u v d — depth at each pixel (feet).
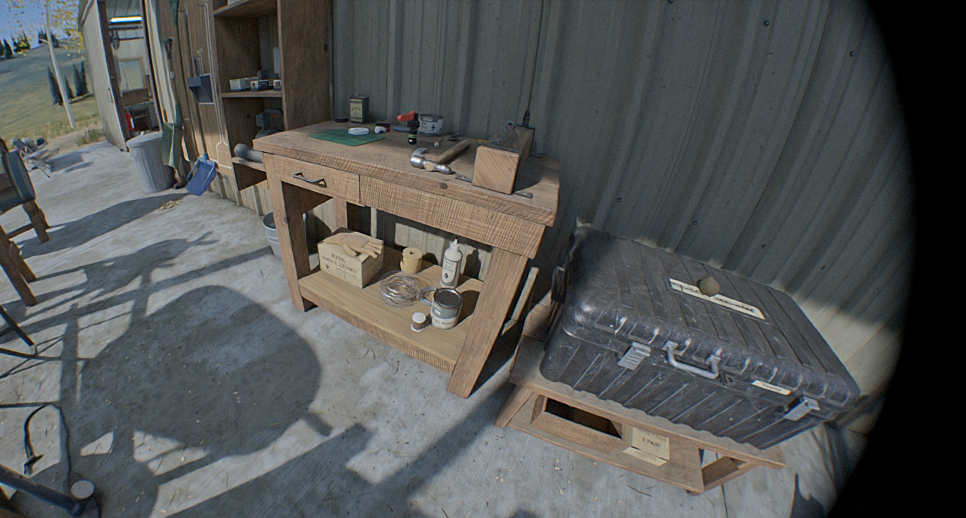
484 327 2.522
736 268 2.072
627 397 1.802
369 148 2.803
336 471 2.397
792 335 1.093
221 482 2.119
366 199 2.574
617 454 2.074
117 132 13.833
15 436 1.712
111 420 2.367
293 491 2.167
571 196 3.105
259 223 6.841
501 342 3.949
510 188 1.864
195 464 2.219
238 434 2.621
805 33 1.000
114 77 11.889
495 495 2.140
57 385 2.495
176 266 5.176
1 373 2.282
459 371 2.986
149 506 1.714
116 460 1.994
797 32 1.052
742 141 1.746
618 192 2.766
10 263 3.213
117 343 3.367
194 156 7.994
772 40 1.233
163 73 7.453
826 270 1.396
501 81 3.024
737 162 1.841
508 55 2.848
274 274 5.202
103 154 13.798
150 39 7.233
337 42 3.829
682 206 2.323
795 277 1.661
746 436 1.180
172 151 7.148
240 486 2.124
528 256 1.943
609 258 2.135
